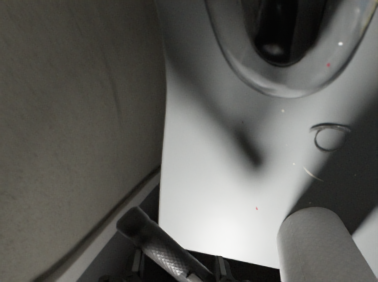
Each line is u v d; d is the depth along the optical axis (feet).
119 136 1.837
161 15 0.874
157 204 3.409
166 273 5.114
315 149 1.153
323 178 1.241
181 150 1.119
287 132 1.101
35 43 1.279
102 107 1.594
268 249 1.487
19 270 1.217
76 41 1.466
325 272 0.901
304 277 0.941
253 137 1.106
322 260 0.958
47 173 1.257
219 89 0.978
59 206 1.351
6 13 1.221
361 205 1.345
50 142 1.266
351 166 1.211
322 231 1.120
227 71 0.942
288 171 1.210
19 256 1.201
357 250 1.070
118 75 1.751
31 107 1.208
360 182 1.265
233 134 1.093
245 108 1.030
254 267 5.251
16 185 1.148
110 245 2.145
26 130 1.182
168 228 1.362
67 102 1.357
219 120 1.052
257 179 1.225
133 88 1.939
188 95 0.983
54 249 1.376
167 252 0.800
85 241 1.681
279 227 1.398
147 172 2.679
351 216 1.383
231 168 1.185
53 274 1.396
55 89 1.310
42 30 1.320
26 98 1.199
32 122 1.204
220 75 0.949
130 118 1.953
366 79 0.985
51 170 1.275
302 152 1.159
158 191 3.317
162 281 4.866
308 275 0.933
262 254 1.507
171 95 0.979
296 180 1.240
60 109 1.319
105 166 1.731
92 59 1.543
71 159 1.383
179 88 0.966
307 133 1.108
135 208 0.747
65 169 1.352
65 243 1.457
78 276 1.610
